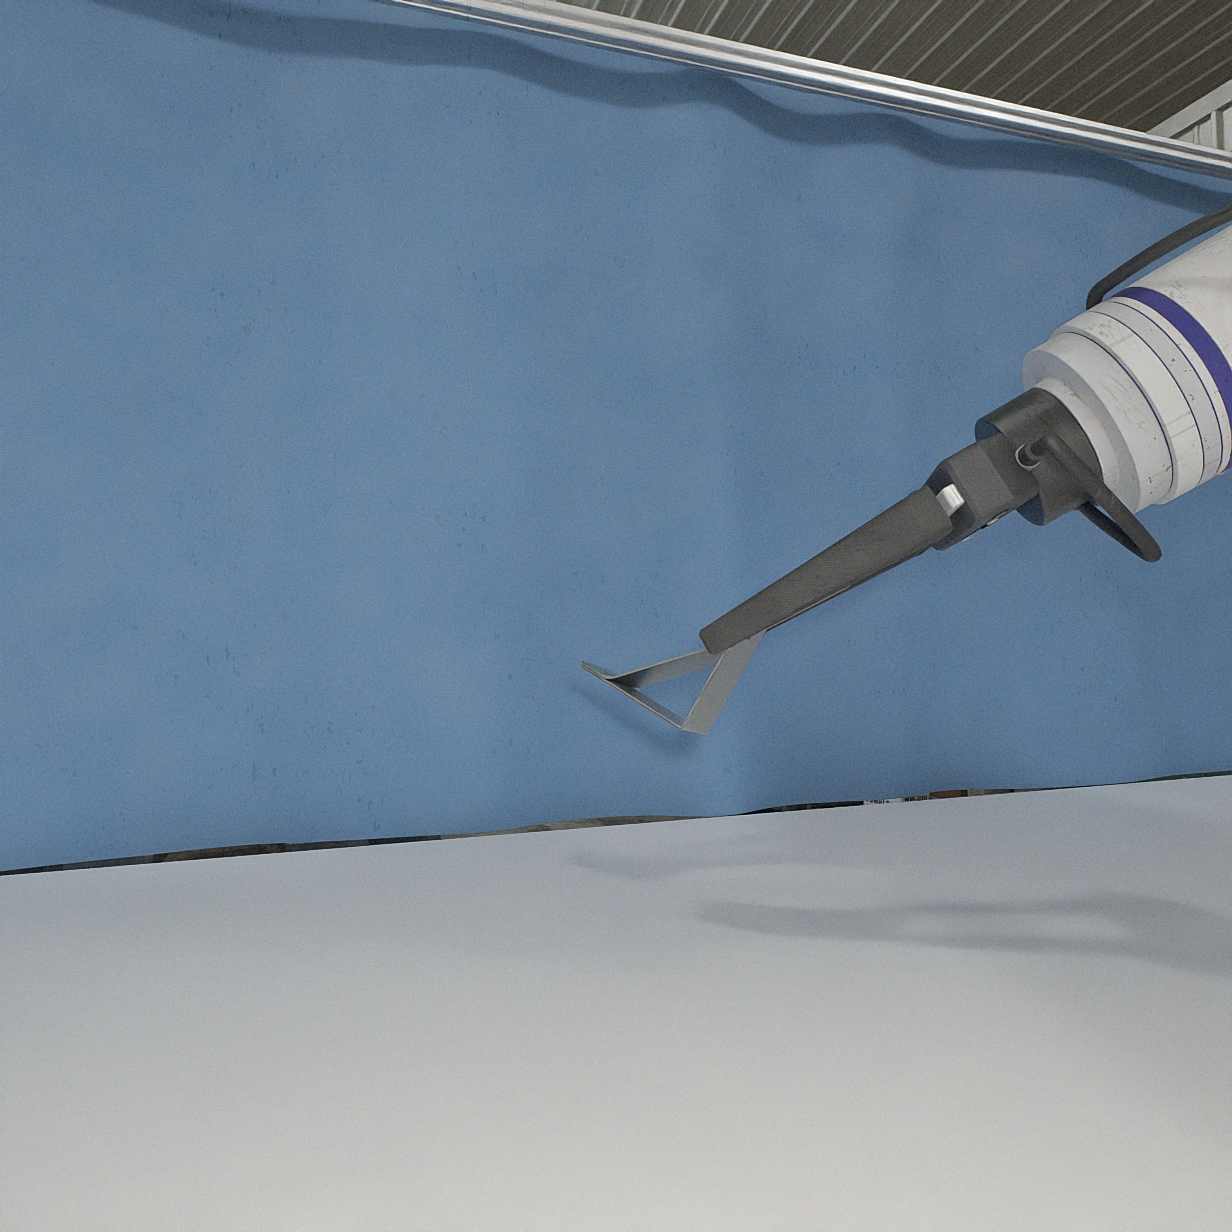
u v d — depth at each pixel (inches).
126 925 19.98
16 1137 11.24
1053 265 38.29
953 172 37.39
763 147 34.51
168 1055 13.47
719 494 32.44
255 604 28.52
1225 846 25.98
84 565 26.56
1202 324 15.65
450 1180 10.19
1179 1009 14.59
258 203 28.92
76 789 26.22
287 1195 9.95
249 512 28.56
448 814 29.34
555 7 30.18
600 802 31.86
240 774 28.22
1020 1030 13.89
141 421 27.35
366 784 28.86
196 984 16.35
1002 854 25.41
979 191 37.64
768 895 21.60
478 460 30.15
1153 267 40.50
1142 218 40.33
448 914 20.44
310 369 29.13
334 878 23.85
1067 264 38.48
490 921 19.87
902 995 15.34
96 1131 11.35
